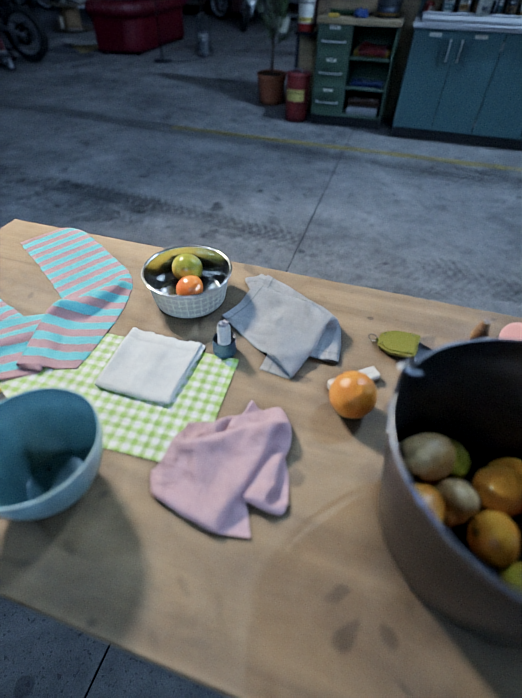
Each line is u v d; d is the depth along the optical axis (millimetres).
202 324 862
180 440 639
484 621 402
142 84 5306
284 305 876
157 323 863
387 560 537
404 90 3655
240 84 5349
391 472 433
